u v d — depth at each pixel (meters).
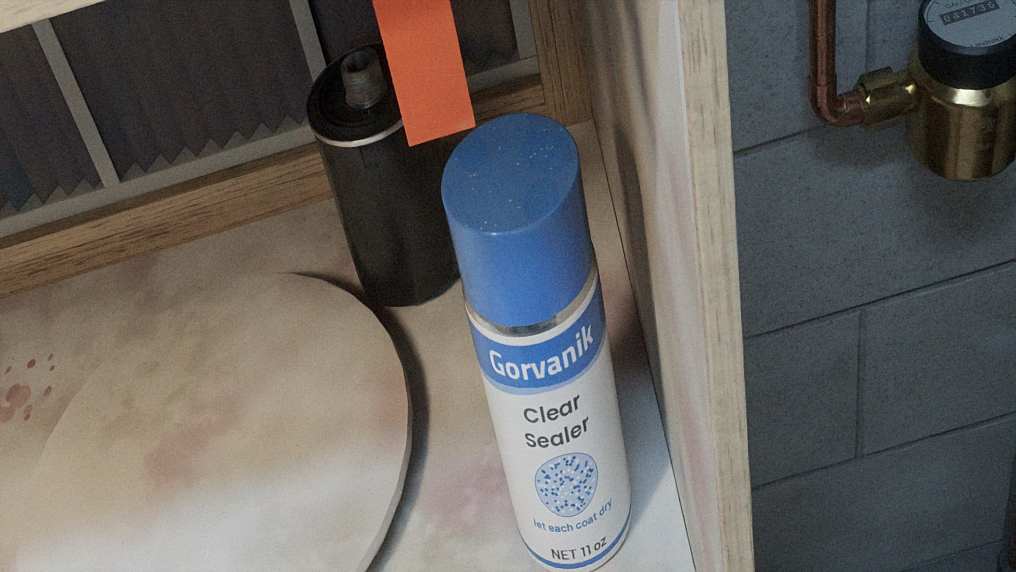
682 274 0.420
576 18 0.785
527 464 0.565
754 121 1.049
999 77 0.928
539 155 0.502
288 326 0.740
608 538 0.604
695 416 0.463
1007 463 1.382
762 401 1.262
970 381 1.290
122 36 0.768
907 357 1.254
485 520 0.648
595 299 0.527
